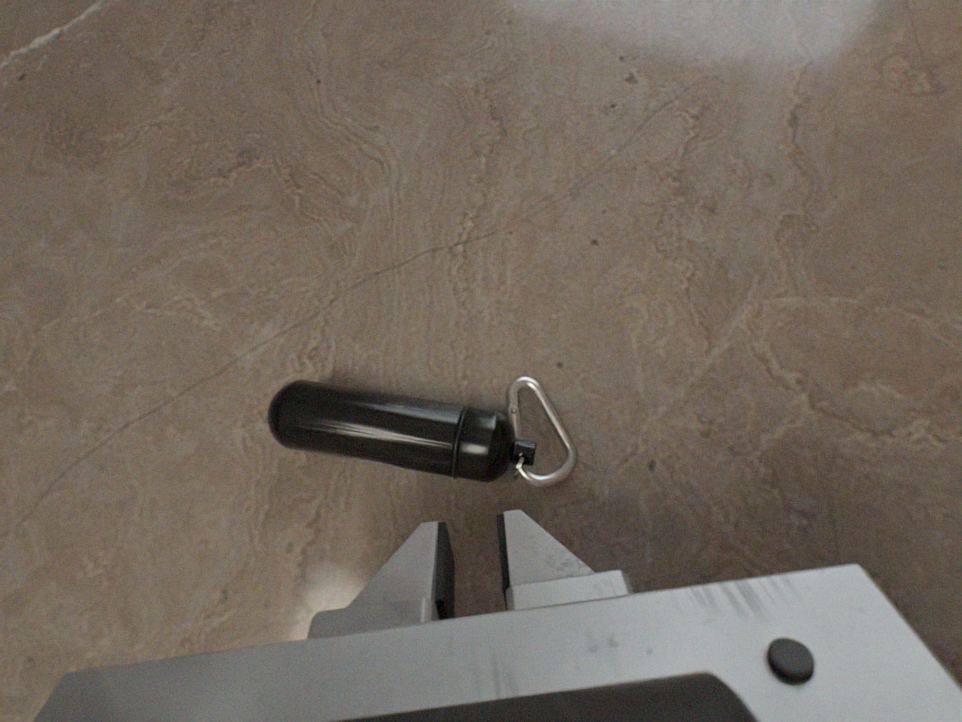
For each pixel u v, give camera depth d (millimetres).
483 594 185
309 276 223
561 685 82
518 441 184
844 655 80
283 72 254
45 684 185
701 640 85
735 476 191
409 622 110
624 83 242
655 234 220
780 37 244
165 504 200
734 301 210
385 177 235
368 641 93
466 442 176
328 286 222
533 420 201
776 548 184
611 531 189
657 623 89
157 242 232
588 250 219
